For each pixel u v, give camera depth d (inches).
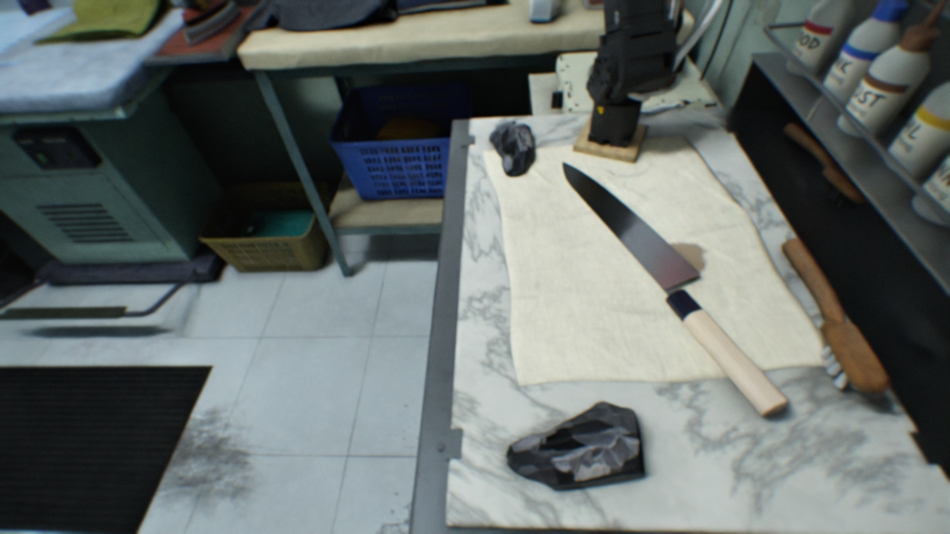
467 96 63.14
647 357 15.93
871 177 17.19
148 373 58.88
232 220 70.20
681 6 29.93
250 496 48.16
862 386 13.32
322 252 68.91
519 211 21.41
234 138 76.75
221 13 44.34
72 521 47.59
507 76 66.68
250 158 79.82
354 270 68.44
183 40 43.85
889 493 12.66
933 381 15.10
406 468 48.82
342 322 62.24
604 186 22.14
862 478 12.96
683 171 22.40
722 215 20.21
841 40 23.05
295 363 58.52
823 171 21.01
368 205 62.19
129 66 41.18
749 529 12.37
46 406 56.87
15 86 40.18
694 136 24.29
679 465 13.56
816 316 16.52
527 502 13.22
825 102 20.69
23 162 54.79
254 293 66.96
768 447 13.70
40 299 69.52
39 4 52.93
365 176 58.96
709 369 15.46
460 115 65.28
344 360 58.25
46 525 47.64
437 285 19.49
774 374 15.20
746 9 33.36
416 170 57.82
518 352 16.46
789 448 13.64
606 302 17.62
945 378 15.14
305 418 53.46
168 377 58.38
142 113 59.39
